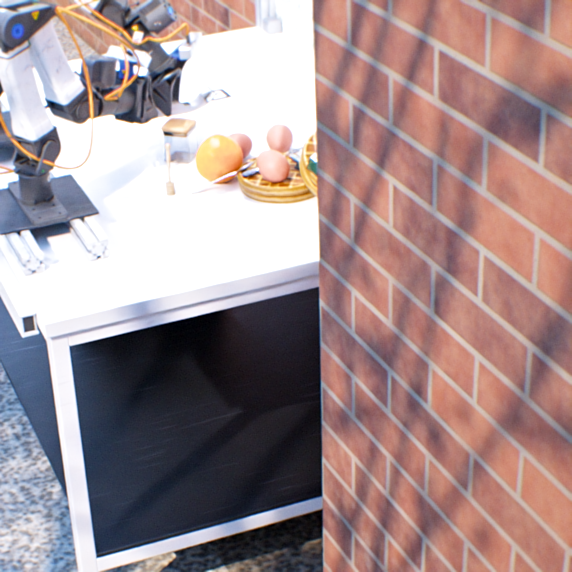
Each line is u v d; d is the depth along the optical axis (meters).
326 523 2.435
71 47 5.987
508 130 1.572
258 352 3.378
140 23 2.958
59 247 2.730
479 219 1.687
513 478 1.767
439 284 1.828
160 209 2.838
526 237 1.595
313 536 3.147
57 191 2.836
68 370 2.564
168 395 3.251
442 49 1.661
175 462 3.031
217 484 2.955
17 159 2.772
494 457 1.802
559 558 1.702
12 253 2.711
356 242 2.036
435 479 1.984
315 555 3.092
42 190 2.759
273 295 2.630
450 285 1.800
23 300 2.571
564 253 1.528
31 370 3.385
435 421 1.939
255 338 3.433
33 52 2.652
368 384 2.123
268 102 3.277
